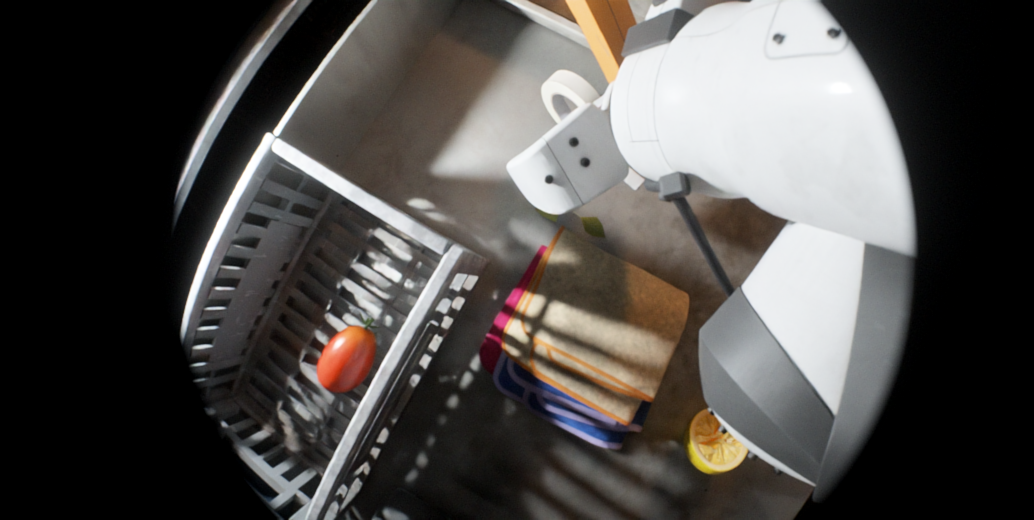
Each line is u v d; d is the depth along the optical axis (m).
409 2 0.305
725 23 0.104
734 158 0.102
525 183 0.232
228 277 0.253
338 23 0.968
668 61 0.124
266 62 0.578
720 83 0.097
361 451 0.264
